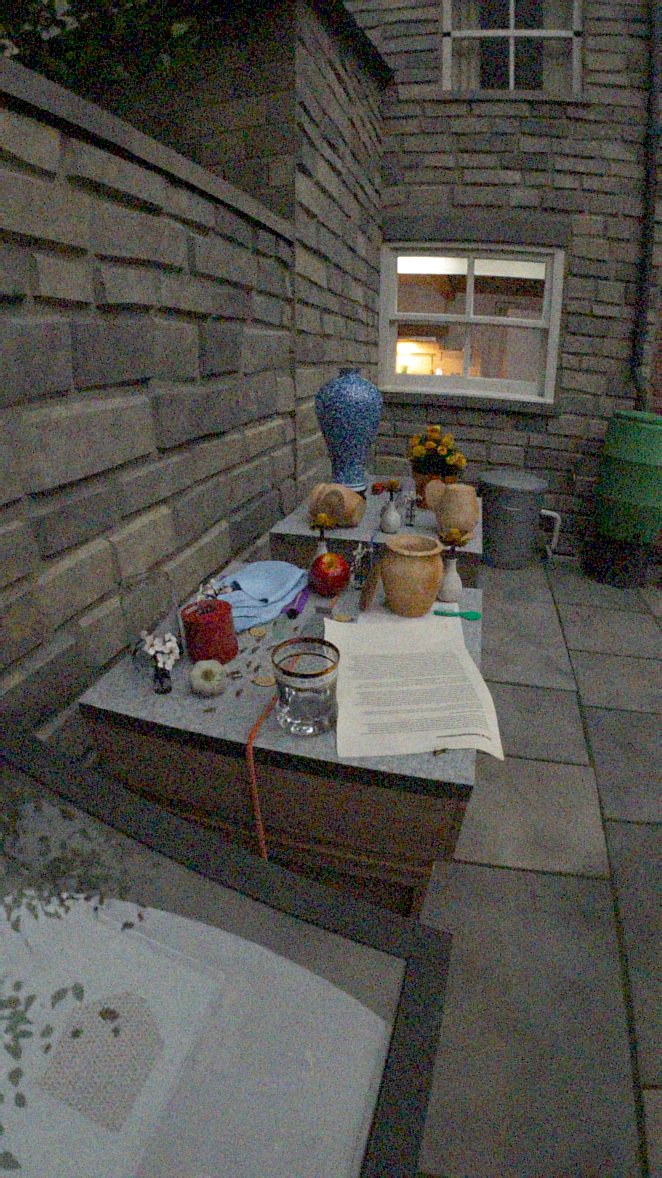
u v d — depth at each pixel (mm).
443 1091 770
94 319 843
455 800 525
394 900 710
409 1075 296
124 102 1499
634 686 2053
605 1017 872
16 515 760
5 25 1056
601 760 1657
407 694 652
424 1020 338
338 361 2378
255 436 1626
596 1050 808
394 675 690
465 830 1420
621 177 2370
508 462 3372
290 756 556
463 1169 629
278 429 1810
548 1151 640
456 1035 878
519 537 3117
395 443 3523
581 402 3057
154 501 1133
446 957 393
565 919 1122
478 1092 761
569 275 2742
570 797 1512
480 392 3254
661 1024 832
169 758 620
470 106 2404
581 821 1418
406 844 577
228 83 1404
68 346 776
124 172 781
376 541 1173
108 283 832
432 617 842
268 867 424
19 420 730
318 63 1490
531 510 3041
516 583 3040
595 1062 784
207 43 1339
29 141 574
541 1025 878
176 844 412
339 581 880
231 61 1361
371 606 877
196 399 1224
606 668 2189
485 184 2617
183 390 1182
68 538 874
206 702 634
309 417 2057
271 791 594
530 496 2989
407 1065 302
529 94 2255
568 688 2060
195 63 1384
